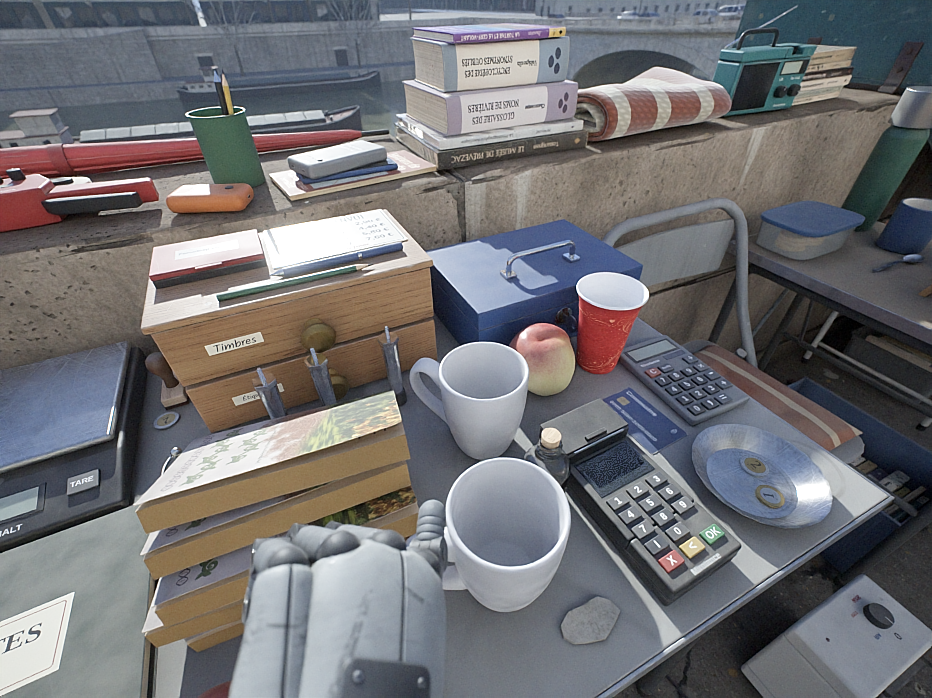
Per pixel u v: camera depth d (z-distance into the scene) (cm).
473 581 28.5
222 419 46.6
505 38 67.6
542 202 78.3
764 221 94.4
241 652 13.7
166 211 59.6
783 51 91.8
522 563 35.6
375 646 14.4
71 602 32.8
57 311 54.9
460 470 43.5
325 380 43.4
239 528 28.8
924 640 74.3
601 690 29.7
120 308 57.8
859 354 157.5
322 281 43.4
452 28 73.0
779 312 147.9
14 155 66.6
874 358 153.7
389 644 14.7
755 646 95.1
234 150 62.6
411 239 50.7
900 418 144.5
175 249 46.0
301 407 50.7
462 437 41.2
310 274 43.3
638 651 31.4
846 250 95.8
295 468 28.8
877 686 69.5
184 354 40.7
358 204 64.3
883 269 89.0
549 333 48.7
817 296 89.5
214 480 27.8
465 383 45.3
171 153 74.4
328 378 43.7
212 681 30.5
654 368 52.8
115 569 34.6
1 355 55.0
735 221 90.5
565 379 47.9
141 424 49.1
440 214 70.7
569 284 54.2
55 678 29.2
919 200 93.1
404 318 49.6
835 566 107.6
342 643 14.0
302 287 42.6
